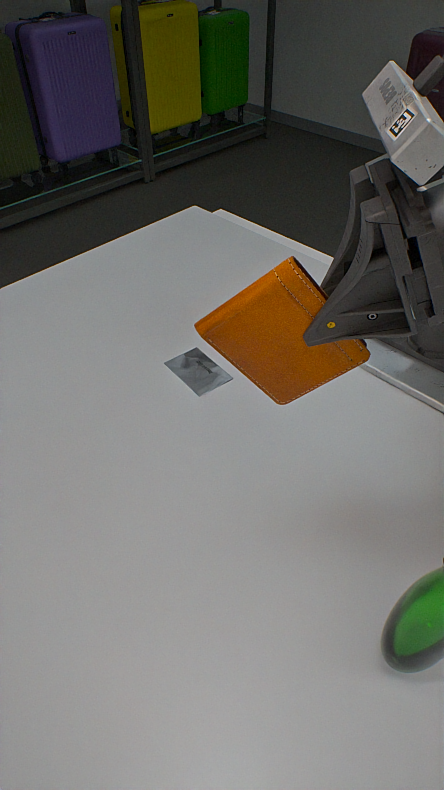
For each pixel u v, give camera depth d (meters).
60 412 0.711
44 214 3.153
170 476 0.632
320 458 0.648
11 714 0.452
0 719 0.449
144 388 0.743
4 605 0.521
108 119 3.164
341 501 0.603
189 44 3.296
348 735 0.438
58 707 0.455
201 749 0.432
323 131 4.052
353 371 0.763
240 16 3.489
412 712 0.449
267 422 0.693
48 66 2.782
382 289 0.362
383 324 0.384
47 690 0.465
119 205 3.229
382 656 0.482
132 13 2.848
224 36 3.469
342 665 0.477
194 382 0.747
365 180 0.334
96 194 3.349
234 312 0.387
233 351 0.413
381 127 0.289
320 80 3.876
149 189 3.393
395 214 0.302
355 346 0.414
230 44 3.540
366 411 0.705
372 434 0.675
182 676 0.472
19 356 0.797
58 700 0.459
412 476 0.627
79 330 0.842
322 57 3.778
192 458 0.651
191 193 3.341
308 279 0.382
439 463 0.640
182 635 0.498
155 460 0.649
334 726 0.442
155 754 0.430
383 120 0.290
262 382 0.439
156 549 0.562
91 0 4.010
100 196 3.326
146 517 0.591
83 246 2.867
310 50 3.817
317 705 0.454
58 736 0.440
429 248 0.314
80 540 0.571
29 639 0.497
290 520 0.586
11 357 0.795
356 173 0.342
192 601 0.521
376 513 0.591
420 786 0.412
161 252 1.017
